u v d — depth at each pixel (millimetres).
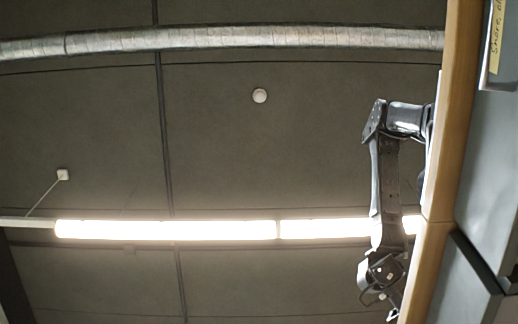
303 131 3274
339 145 3321
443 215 523
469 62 446
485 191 432
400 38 2459
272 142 3307
